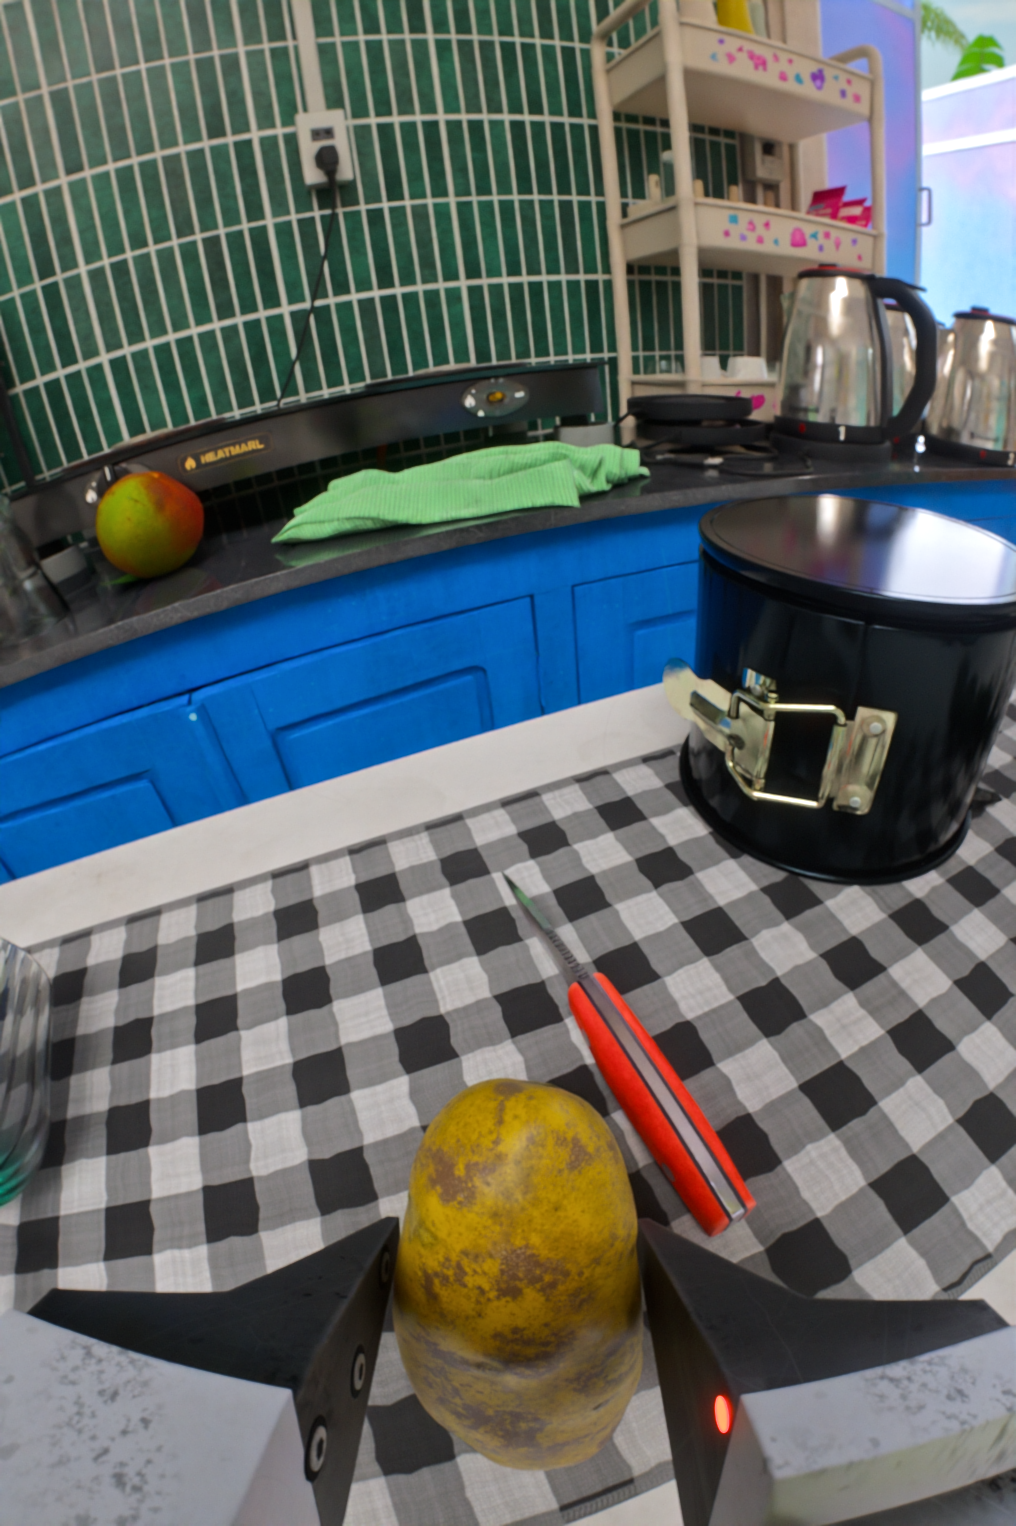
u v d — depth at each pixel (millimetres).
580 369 665
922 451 800
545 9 591
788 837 267
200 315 752
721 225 691
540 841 311
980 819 280
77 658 461
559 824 319
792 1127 181
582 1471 107
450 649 608
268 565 518
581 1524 96
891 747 218
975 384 678
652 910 267
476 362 948
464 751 383
